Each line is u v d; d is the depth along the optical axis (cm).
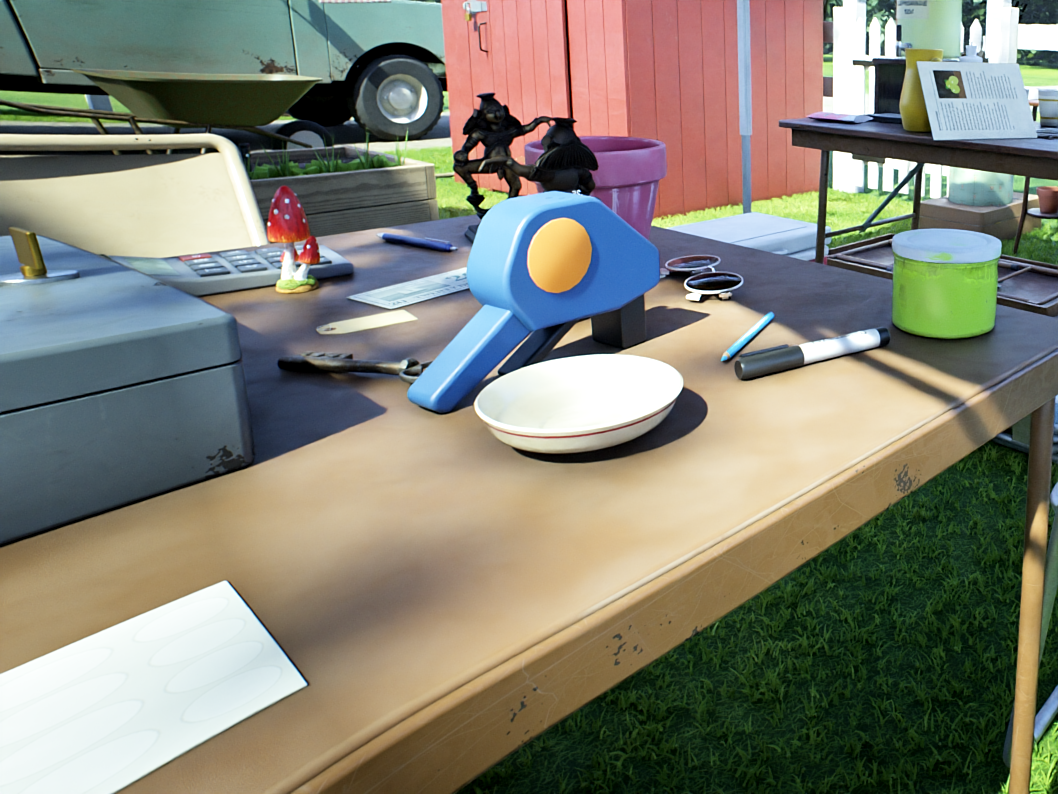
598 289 64.7
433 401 54.7
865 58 523.3
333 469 48.0
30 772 31.4
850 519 51.5
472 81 505.0
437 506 44.8
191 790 29.5
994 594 150.7
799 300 82.6
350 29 668.4
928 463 57.8
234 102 499.9
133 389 44.1
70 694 33.9
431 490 46.3
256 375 60.5
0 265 55.4
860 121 230.9
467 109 512.6
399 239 98.3
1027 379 68.1
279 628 35.7
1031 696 84.2
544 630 35.9
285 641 34.9
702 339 71.2
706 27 456.1
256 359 63.3
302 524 42.7
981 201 421.4
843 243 404.8
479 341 57.5
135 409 44.3
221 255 84.5
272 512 43.7
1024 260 364.5
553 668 35.8
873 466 52.7
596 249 64.1
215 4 602.6
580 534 43.0
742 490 47.8
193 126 491.7
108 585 39.3
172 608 37.2
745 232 265.3
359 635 35.1
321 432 52.3
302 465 48.4
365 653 34.1
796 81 515.2
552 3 442.0
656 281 69.9
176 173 130.6
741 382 62.6
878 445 53.8
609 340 68.8
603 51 427.3
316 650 34.4
